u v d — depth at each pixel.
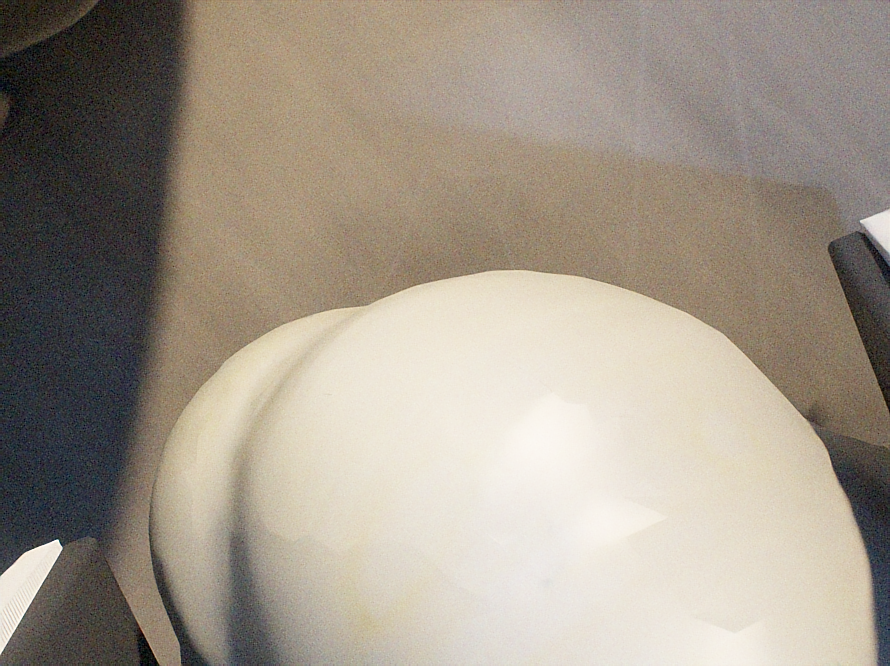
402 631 0.077
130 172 0.113
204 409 0.092
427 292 0.084
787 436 0.084
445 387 0.079
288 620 0.081
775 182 0.102
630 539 0.076
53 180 0.115
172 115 0.111
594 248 0.106
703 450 0.079
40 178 0.115
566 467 0.077
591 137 0.104
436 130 0.106
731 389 0.083
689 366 0.082
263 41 0.107
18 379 0.121
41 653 0.089
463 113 0.106
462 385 0.079
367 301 0.112
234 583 0.087
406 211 0.109
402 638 0.077
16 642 0.090
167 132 0.111
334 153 0.109
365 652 0.078
